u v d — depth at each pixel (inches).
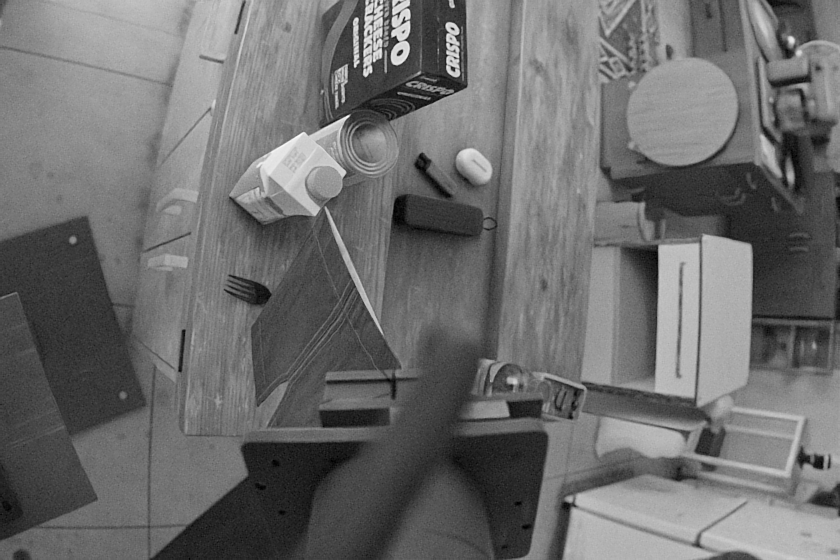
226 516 54.09
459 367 2.07
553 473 89.20
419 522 5.53
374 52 20.26
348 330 14.02
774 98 74.61
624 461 104.52
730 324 54.06
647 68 97.96
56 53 41.85
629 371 59.53
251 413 22.99
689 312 50.45
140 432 48.72
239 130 22.31
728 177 80.82
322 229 16.38
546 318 35.27
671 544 71.80
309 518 7.13
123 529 47.06
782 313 116.31
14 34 38.90
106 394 46.24
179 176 34.39
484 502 6.78
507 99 34.28
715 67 75.75
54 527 42.59
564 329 36.53
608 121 94.66
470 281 32.79
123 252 47.63
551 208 35.42
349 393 7.49
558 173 35.89
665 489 92.03
